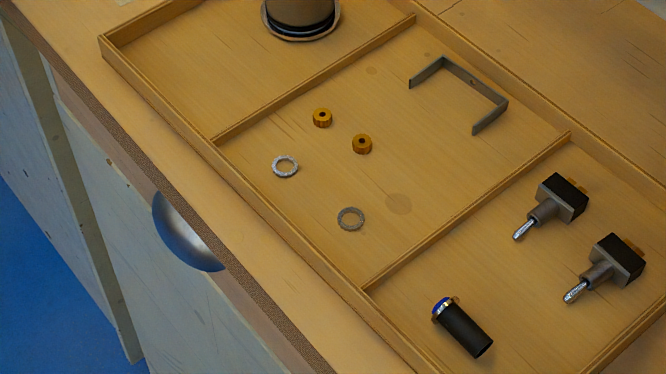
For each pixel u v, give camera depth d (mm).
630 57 691
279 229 590
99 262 1291
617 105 663
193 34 700
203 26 705
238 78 673
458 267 578
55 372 1524
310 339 554
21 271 1638
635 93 670
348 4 718
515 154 630
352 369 542
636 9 721
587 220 598
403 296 565
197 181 624
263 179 619
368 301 544
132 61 683
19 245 1671
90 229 1232
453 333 539
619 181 617
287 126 646
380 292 567
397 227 595
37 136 1111
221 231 600
